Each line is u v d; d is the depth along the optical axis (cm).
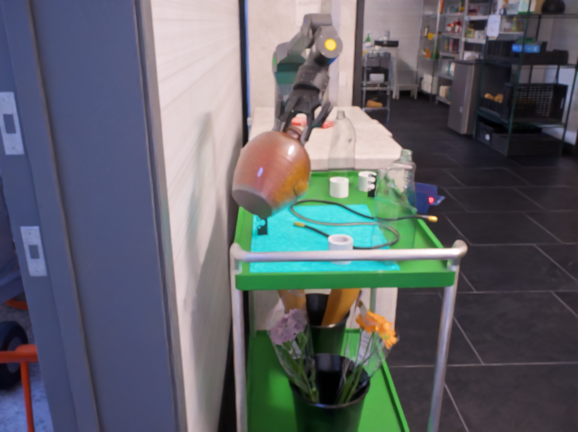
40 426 180.4
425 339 229.9
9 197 77.3
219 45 188.9
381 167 196.3
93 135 74.5
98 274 82.3
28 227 79.0
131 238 80.3
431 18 934.2
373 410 163.9
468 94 614.0
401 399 193.4
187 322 109.7
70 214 78.6
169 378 89.8
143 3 69.6
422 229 133.2
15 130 73.9
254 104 323.7
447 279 109.7
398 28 938.3
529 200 407.8
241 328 113.1
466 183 450.7
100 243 80.5
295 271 112.6
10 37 68.4
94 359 88.0
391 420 159.8
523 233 344.5
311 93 115.4
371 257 99.7
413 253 99.9
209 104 155.1
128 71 71.5
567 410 187.8
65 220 78.9
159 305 84.7
